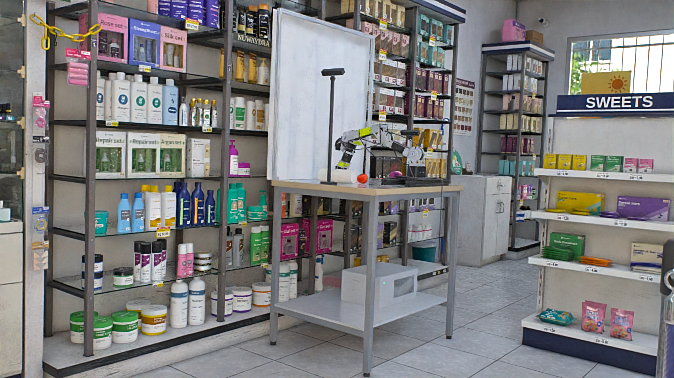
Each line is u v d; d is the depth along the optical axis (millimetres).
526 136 6826
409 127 4353
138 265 2797
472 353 3148
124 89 2607
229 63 3020
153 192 2778
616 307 3215
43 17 2353
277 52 3060
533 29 6744
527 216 6467
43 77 2369
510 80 6076
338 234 4498
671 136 3029
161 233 2775
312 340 3260
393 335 3405
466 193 5623
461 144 6011
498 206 5742
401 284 3268
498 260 5996
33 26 2325
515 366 2978
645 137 3105
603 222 3056
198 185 2972
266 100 3806
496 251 5780
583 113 3291
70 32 2779
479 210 5543
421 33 4423
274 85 3119
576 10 6443
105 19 2527
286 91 3166
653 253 3020
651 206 3025
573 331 3116
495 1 6401
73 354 2549
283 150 3175
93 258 2512
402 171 4441
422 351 3149
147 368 2724
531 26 6758
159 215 2803
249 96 3689
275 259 3120
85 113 2864
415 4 4249
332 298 3295
